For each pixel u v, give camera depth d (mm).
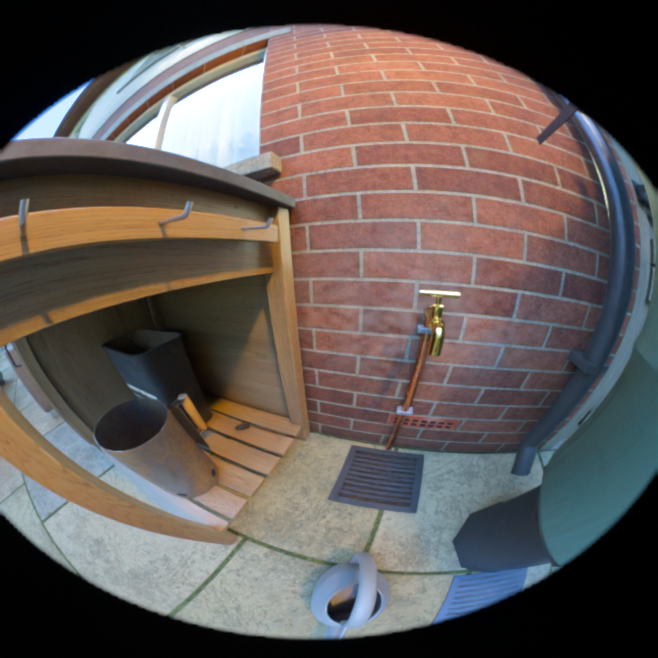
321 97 204
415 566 158
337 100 204
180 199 187
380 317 449
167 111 326
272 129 293
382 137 248
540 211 207
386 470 527
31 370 259
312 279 464
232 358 641
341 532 317
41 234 56
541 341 320
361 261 407
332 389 596
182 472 310
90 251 117
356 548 257
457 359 423
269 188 288
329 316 492
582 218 155
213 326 606
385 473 512
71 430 538
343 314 477
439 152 230
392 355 480
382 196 325
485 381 416
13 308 60
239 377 676
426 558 177
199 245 239
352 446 645
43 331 308
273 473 541
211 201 231
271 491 468
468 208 276
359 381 549
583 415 299
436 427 526
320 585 106
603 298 199
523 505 147
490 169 208
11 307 58
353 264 416
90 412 438
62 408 337
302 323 527
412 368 476
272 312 469
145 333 617
